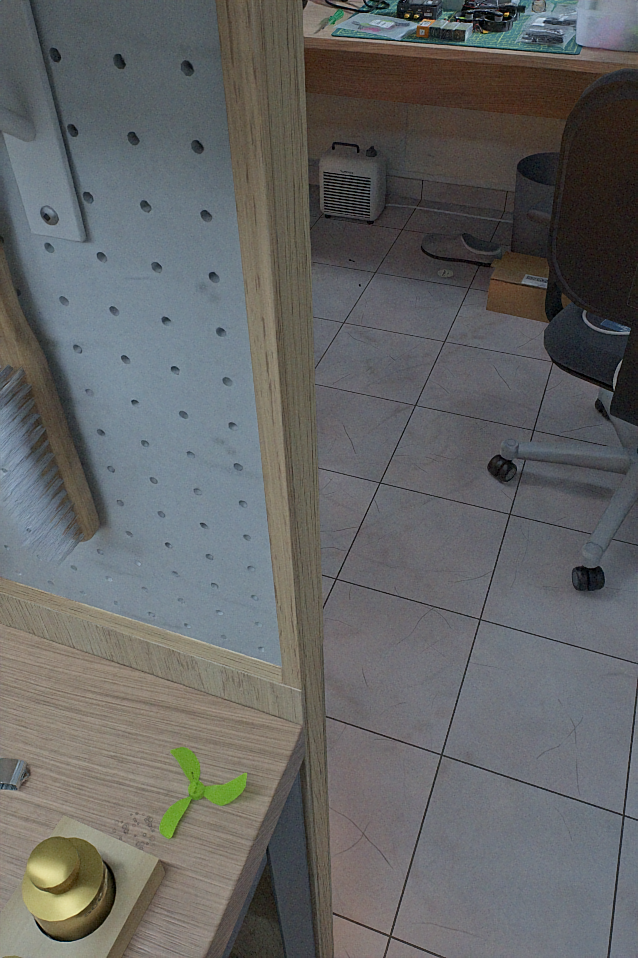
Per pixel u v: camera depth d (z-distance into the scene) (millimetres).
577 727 1443
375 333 2356
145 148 282
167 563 457
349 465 1954
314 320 2414
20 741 521
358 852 1298
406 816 1337
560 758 1402
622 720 1451
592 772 1383
